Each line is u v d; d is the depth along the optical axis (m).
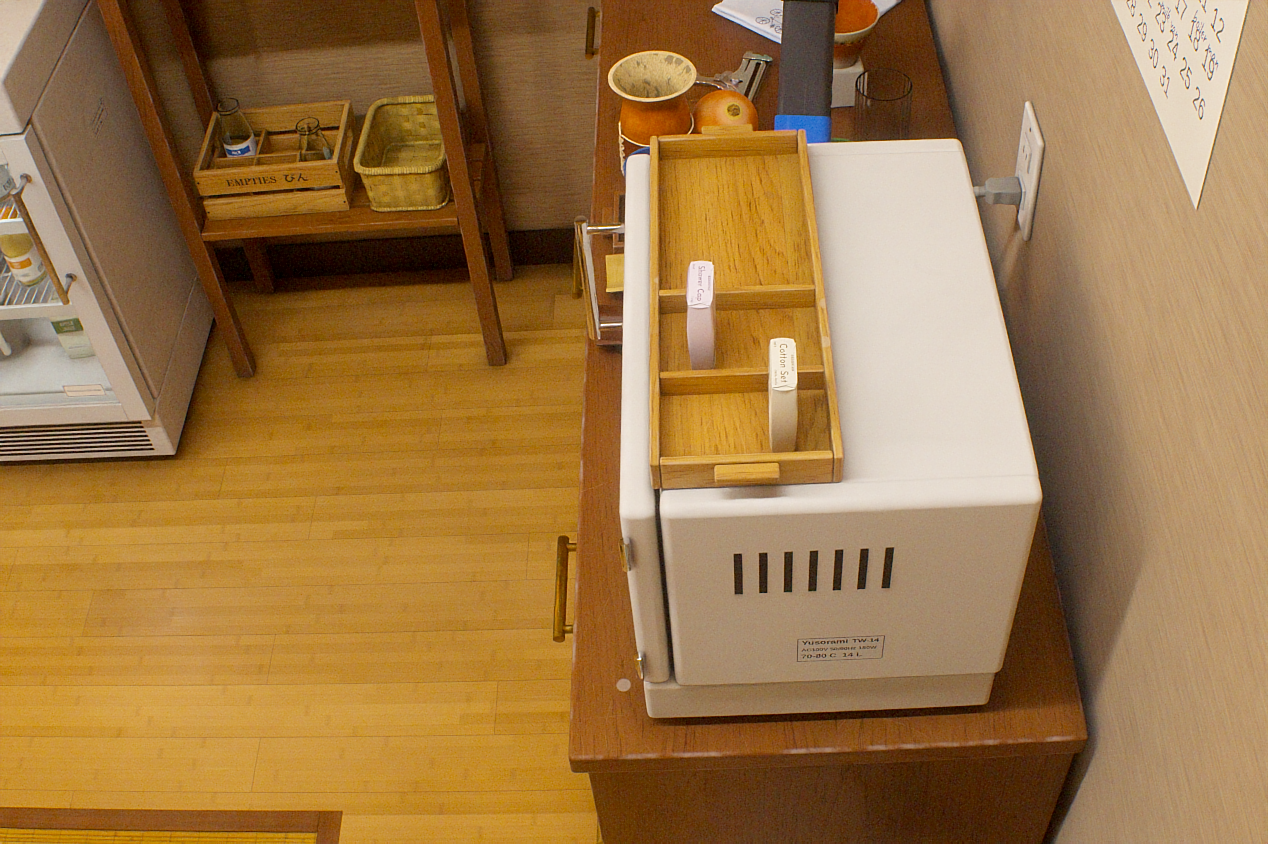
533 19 2.438
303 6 2.414
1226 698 0.869
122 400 2.402
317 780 2.137
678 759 1.203
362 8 2.419
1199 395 0.907
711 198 1.194
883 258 1.142
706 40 1.876
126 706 2.242
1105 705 1.166
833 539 1.012
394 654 2.279
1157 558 1.012
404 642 2.293
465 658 2.266
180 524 2.482
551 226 2.790
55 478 2.572
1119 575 1.116
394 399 2.643
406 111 2.505
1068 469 1.277
